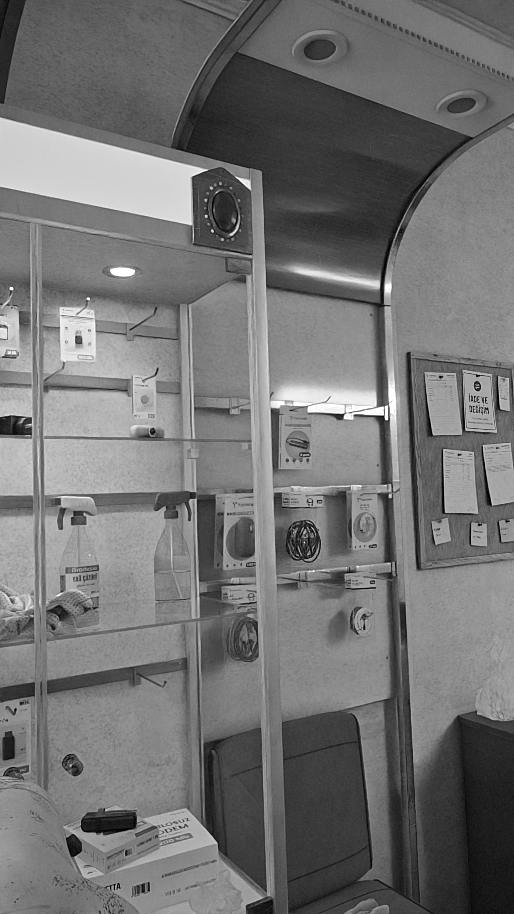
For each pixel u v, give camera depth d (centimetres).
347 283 205.7
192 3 188.7
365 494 196.8
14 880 36.2
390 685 205.1
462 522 228.1
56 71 167.5
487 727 210.3
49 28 167.4
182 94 185.6
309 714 189.2
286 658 186.7
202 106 157.3
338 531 199.4
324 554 196.1
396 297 221.6
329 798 179.4
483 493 234.5
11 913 34.8
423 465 220.7
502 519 238.6
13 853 38.3
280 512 189.4
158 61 182.5
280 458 185.9
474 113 169.6
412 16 141.2
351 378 206.4
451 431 227.5
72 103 169.0
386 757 204.8
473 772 215.3
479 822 213.1
